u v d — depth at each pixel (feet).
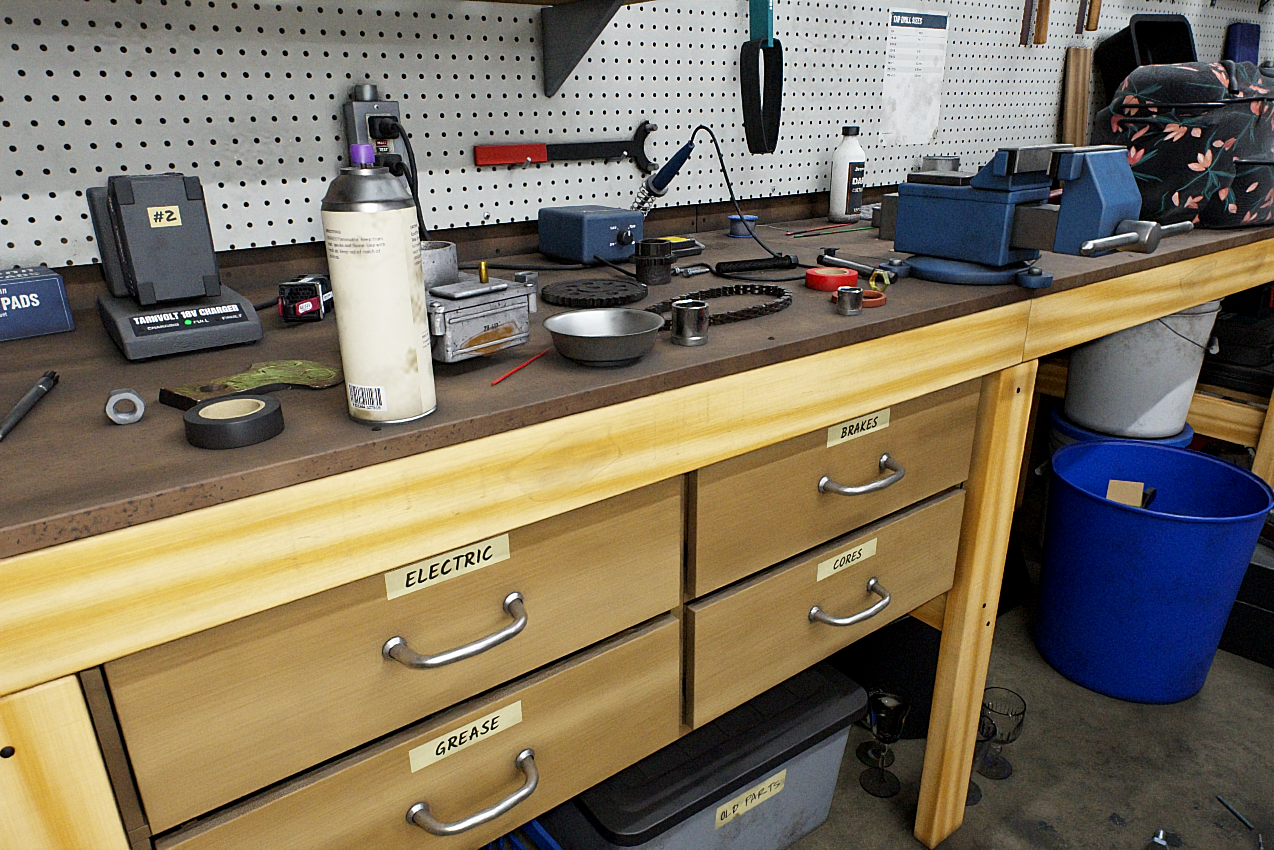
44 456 1.926
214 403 2.066
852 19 5.315
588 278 3.625
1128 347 6.234
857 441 3.268
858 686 4.601
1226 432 6.696
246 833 2.166
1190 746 5.369
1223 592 5.406
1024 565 6.985
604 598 2.692
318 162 3.671
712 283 3.684
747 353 2.664
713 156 4.962
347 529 2.024
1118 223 3.227
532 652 2.575
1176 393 6.295
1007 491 3.984
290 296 3.103
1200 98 4.824
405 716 2.360
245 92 3.429
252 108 3.460
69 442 2.006
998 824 4.810
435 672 2.378
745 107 4.821
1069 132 6.976
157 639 1.830
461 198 4.107
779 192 5.388
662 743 3.076
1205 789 5.034
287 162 3.597
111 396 2.084
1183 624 5.458
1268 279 5.260
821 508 3.251
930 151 6.144
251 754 2.112
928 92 5.943
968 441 3.768
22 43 2.975
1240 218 4.921
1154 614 5.460
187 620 1.857
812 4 5.085
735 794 4.130
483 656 2.465
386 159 3.586
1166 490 6.268
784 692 4.542
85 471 1.843
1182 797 4.979
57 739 1.765
